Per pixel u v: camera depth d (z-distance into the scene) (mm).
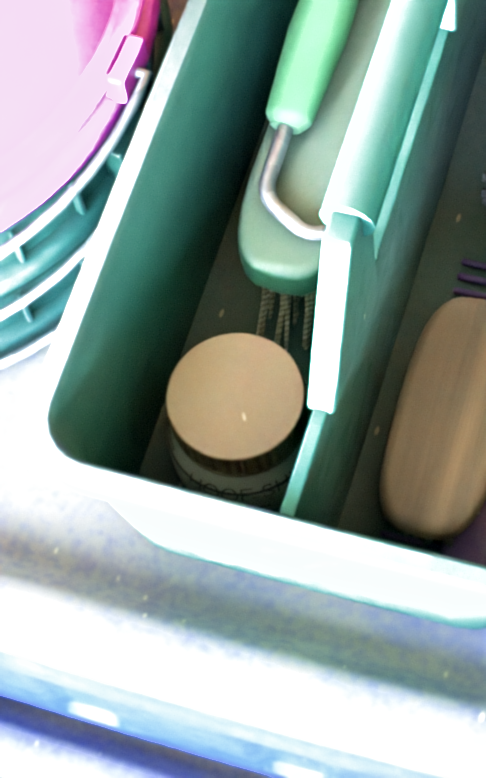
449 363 854
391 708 813
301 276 852
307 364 901
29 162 814
